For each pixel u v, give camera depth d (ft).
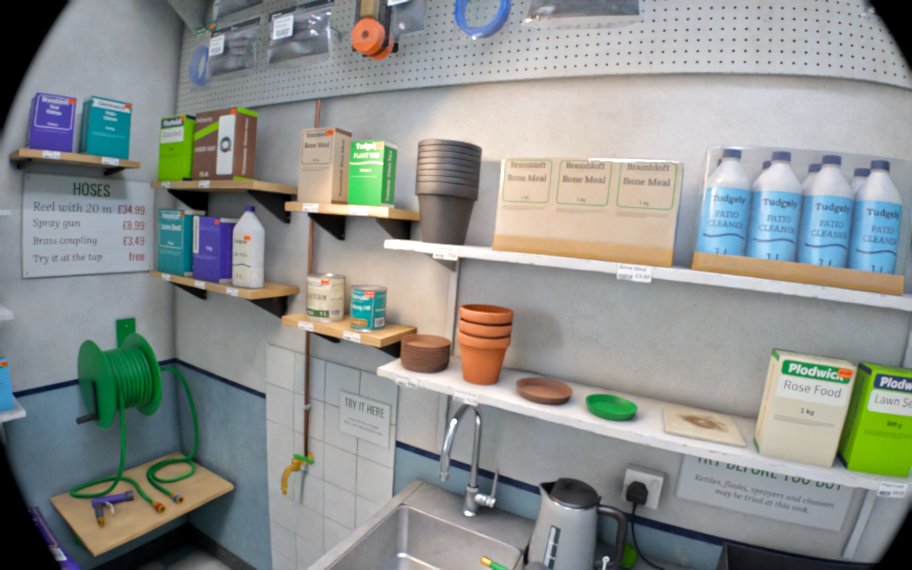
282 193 4.654
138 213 5.346
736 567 2.720
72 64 4.244
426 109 3.941
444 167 3.209
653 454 3.318
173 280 4.850
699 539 3.197
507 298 3.748
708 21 2.829
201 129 4.546
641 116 3.158
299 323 4.051
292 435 5.055
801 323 2.806
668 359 3.221
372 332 3.834
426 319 4.127
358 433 4.575
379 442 4.459
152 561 5.858
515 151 3.608
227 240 4.588
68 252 4.606
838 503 2.718
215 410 5.763
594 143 3.326
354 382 4.551
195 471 5.805
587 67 3.232
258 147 4.953
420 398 4.232
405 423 4.337
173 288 5.972
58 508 4.354
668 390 3.237
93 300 4.970
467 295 3.915
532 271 3.630
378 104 4.166
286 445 5.121
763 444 2.387
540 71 3.393
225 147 4.377
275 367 5.077
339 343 4.632
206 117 4.494
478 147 3.319
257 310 5.173
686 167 3.057
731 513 3.083
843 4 2.405
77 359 4.843
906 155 2.402
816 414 2.250
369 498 4.607
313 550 5.109
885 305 2.004
